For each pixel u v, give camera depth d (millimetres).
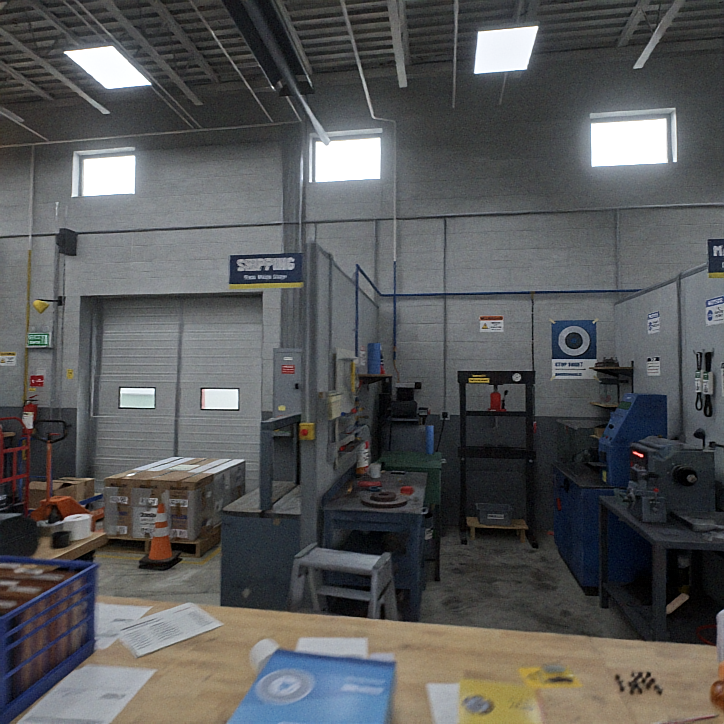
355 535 3684
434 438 5562
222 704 1290
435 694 1335
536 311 5440
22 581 1473
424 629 1678
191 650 1542
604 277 5341
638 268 5290
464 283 5574
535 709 1059
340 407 3265
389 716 1129
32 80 6110
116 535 4630
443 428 5551
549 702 1303
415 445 5050
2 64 5691
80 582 1467
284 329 5885
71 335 6329
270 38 3871
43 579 1464
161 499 4572
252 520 3165
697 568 3466
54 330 6371
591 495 3753
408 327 5654
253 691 1136
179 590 3822
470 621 3366
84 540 2073
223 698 1314
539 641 1603
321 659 1266
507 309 5489
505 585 3943
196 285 6083
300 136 5883
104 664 1462
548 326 5414
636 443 3511
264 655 1384
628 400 3850
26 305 6450
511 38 4142
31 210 6454
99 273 6299
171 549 4709
